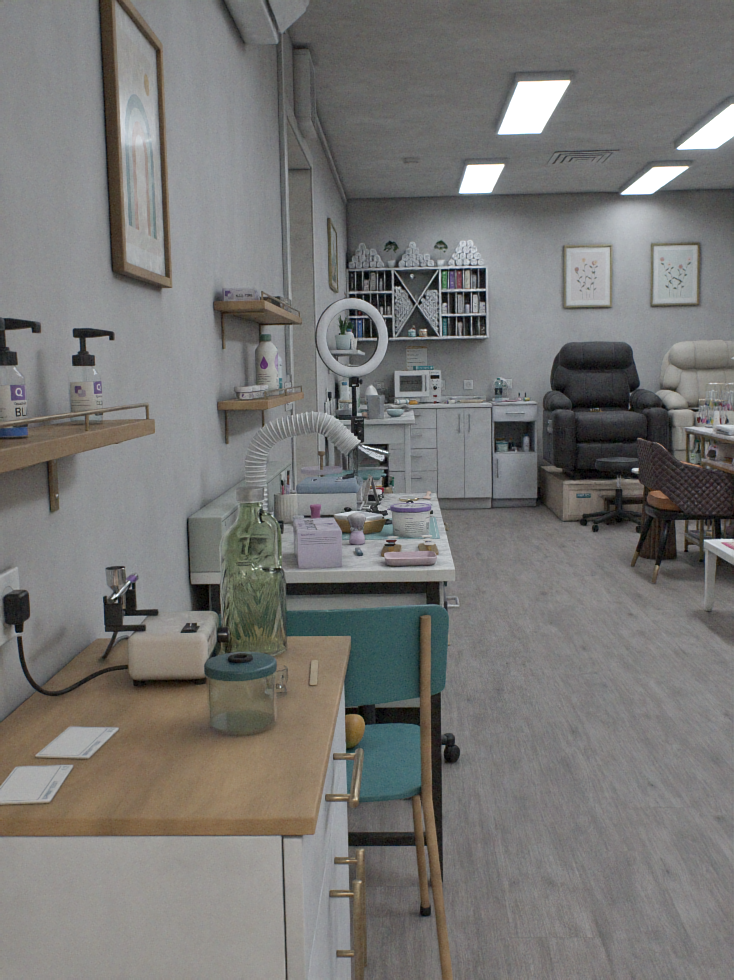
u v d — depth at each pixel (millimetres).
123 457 1781
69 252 1510
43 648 1377
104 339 1679
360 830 2682
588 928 2194
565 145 6966
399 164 7502
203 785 1010
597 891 2347
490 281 9007
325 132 6444
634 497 7663
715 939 2142
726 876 2404
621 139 6815
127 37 1804
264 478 2417
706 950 2103
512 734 3358
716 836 2607
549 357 9065
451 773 3046
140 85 1889
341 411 6477
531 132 6369
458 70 5155
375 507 3065
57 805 970
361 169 7661
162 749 1109
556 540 7057
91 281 1614
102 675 1386
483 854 2536
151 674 1327
